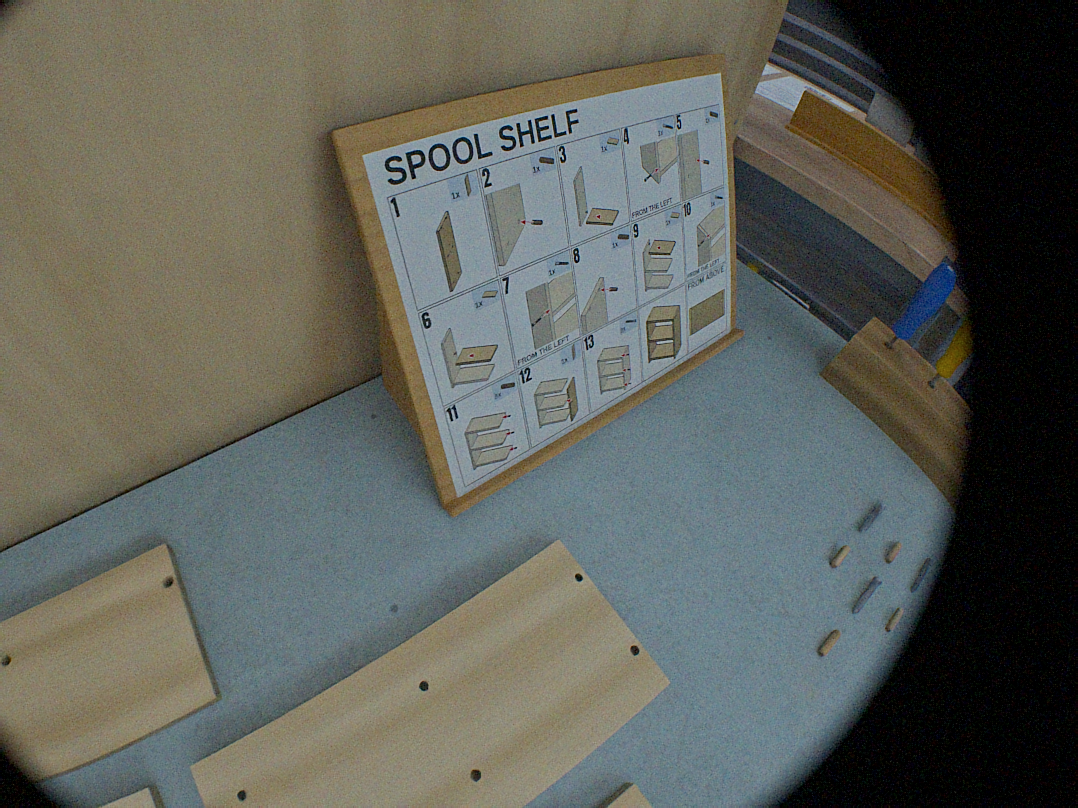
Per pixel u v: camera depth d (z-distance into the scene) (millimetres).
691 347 553
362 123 320
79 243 289
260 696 355
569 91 385
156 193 296
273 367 462
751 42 499
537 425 470
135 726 324
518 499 461
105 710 329
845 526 437
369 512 452
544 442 481
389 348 469
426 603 402
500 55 358
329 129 330
